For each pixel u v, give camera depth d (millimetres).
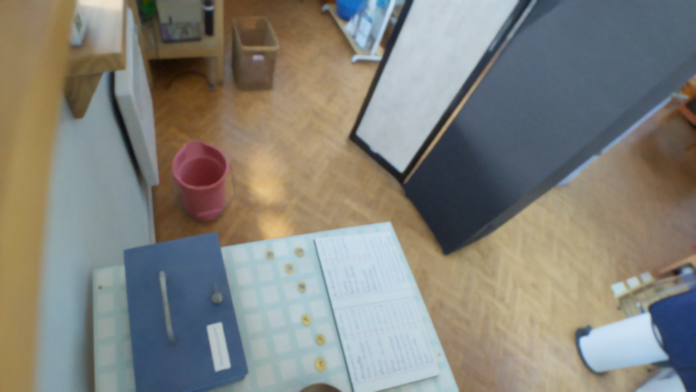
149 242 1257
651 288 1663
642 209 2200
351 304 551
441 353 546
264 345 508
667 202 2371
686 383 830
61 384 389
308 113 1895
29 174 85
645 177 2454
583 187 2115
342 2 2376
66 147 517
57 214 452
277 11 2395
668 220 2242
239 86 1895
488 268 1612
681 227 2254
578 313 1595
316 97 1975
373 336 533
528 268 1663
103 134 772
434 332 561
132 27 1045
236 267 557
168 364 391
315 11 2489
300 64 2109
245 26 2227
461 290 1525
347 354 514
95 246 605
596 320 1599
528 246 1734
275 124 1810
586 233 1895
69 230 489
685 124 3490
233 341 414
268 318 527
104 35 456
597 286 1711
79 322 477
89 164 632
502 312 1511
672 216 2290
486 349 1412
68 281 459
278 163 1685
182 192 1331
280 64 2074
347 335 527
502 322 1487
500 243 1702
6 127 85
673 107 3671
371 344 526
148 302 419
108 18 478
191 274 443
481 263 1618
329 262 580
